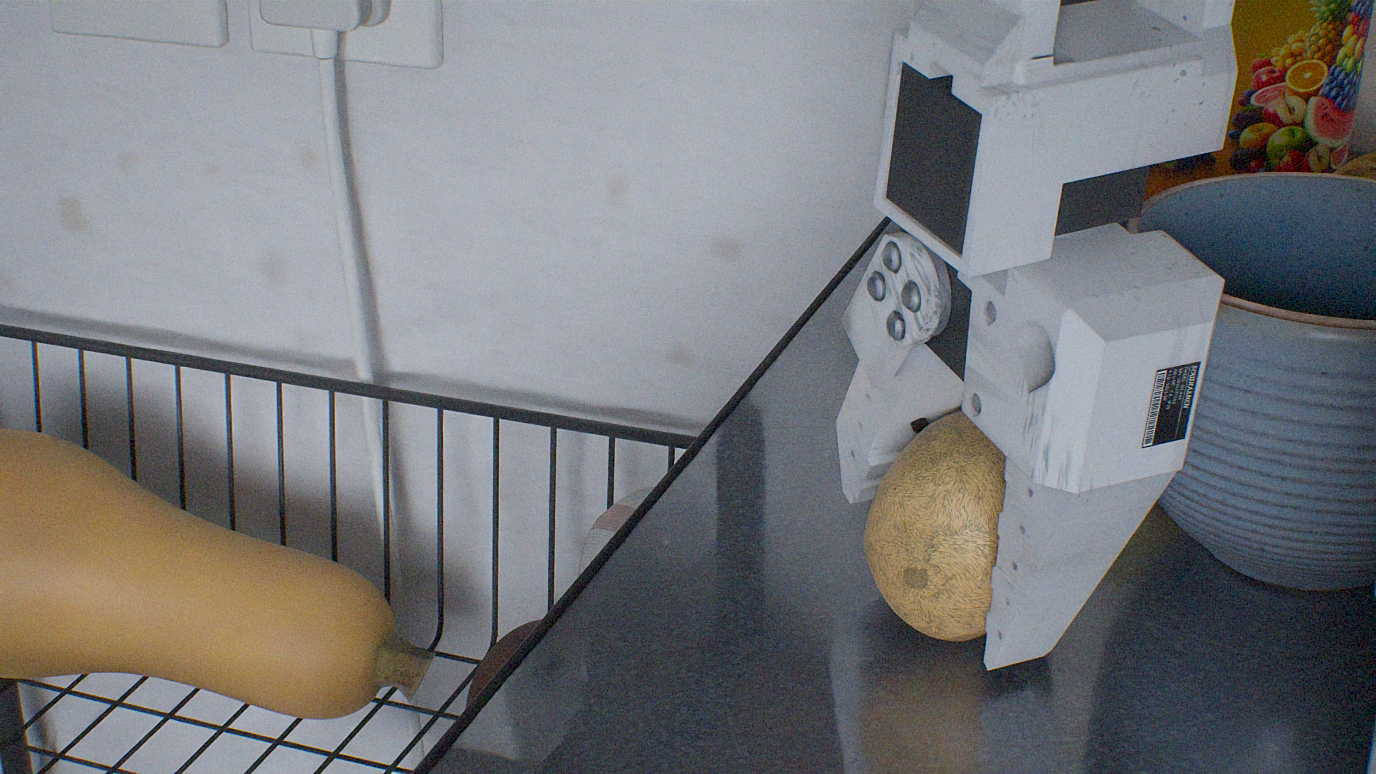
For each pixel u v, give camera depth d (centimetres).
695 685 46.9
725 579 50.9
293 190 94.1
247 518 102.1
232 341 98.4
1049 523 42.6
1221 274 53.5
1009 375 41.7
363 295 94.9
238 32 91.9
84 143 97.0
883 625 49.1
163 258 97.9
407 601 100.7
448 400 91.1
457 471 96.8
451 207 91.6
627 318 90.8
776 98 84.7
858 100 83.5
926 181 40.4
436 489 97.6
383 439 92.8
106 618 86.5
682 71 85.6
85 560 86.4
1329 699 46.1
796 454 56.7
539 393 93.7
